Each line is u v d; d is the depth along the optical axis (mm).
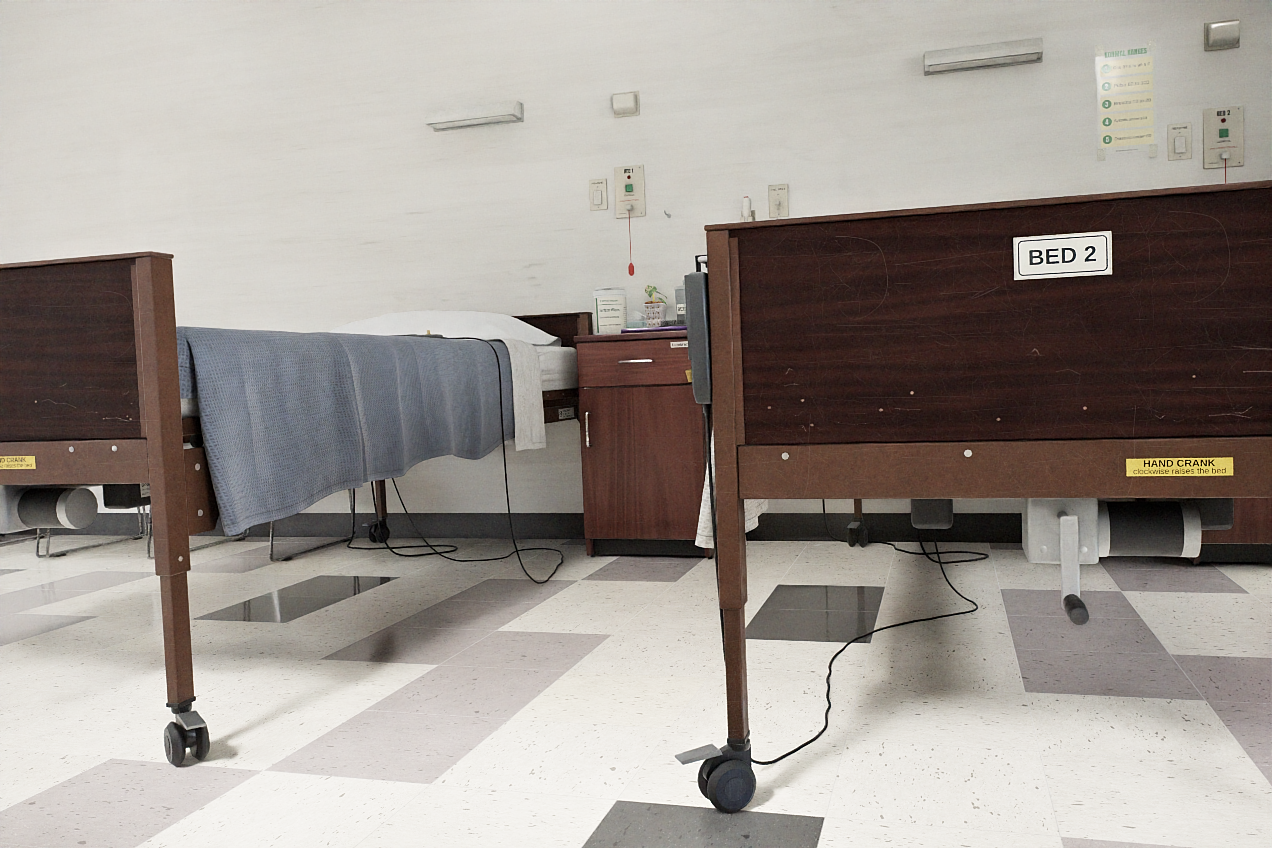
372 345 2329
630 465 3422
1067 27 3368
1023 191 3433
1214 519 1410
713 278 1423
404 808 1512
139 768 1715
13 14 4554
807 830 1388
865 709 1866
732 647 1450
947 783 1525
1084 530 1368
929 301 1351
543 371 3352
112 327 1719
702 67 3711
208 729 1898
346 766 1687
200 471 1782
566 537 3951
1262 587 2697
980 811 1426
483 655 2332
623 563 3396
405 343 2477
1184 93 3284
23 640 2650
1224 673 1992
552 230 3906
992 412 1337
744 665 1469
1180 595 2644
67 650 2528
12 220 4619
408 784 1601
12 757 1791
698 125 3727
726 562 1440
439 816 1479
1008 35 3419
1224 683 1932
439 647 2418
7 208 4624
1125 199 1279
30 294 1763
